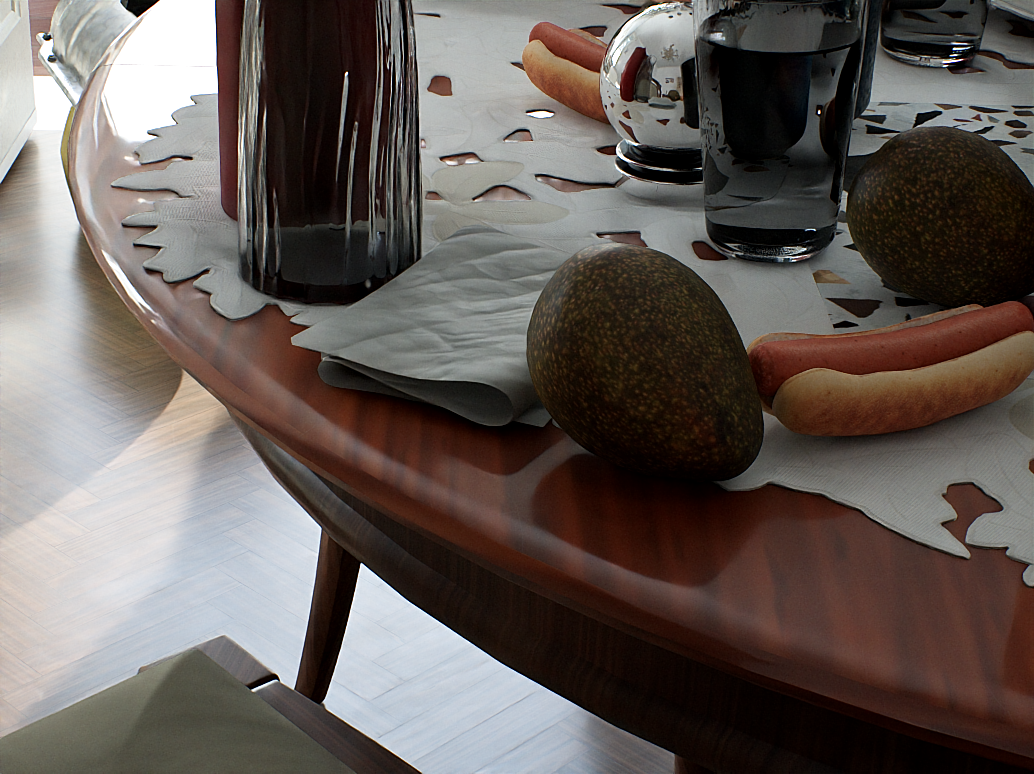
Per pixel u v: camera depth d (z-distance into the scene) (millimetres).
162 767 1017
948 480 735
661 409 694
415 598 838
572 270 713
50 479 2328
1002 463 748
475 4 1301
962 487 732
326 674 1911
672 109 954
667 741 754
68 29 2885
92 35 2838
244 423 963
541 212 967
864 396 735
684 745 748
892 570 677
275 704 1168
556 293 713
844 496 721
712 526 700
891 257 849
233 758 1033
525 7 1299
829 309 871
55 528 2228
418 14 1279
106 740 1036
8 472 2340
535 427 764
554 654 783
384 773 1113
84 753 1025
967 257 838
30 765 1018
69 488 2311
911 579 672
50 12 4088
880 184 847
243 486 2329
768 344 736
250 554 2192
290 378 795
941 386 750
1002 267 844
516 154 1041
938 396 751
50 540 2204
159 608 2088
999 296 860
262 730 1069
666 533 694
